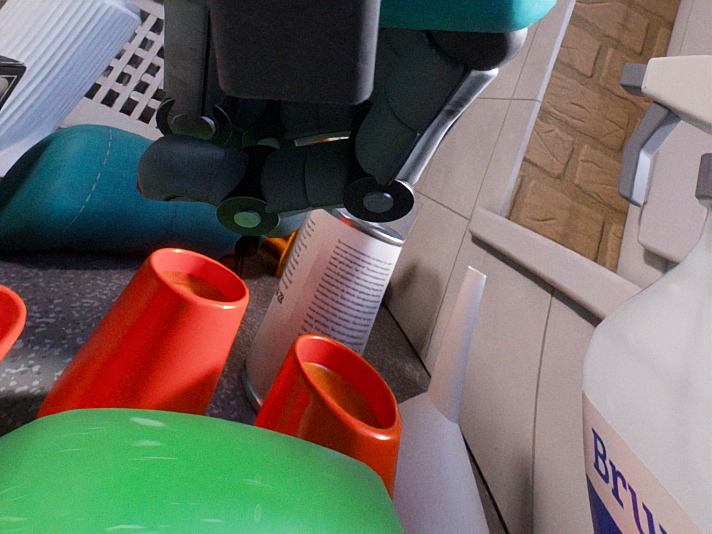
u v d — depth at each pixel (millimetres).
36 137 472
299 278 320
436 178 645
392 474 209
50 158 347
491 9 62
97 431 112
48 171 341
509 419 378
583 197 521
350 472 134
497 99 604
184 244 405
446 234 556
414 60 79
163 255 259
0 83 325
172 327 220
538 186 507
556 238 502
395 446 211
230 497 114
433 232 584
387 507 135
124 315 225
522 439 366
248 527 114
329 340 251
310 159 96
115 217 359
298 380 210
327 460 133
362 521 128
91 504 105
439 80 76
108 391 213
